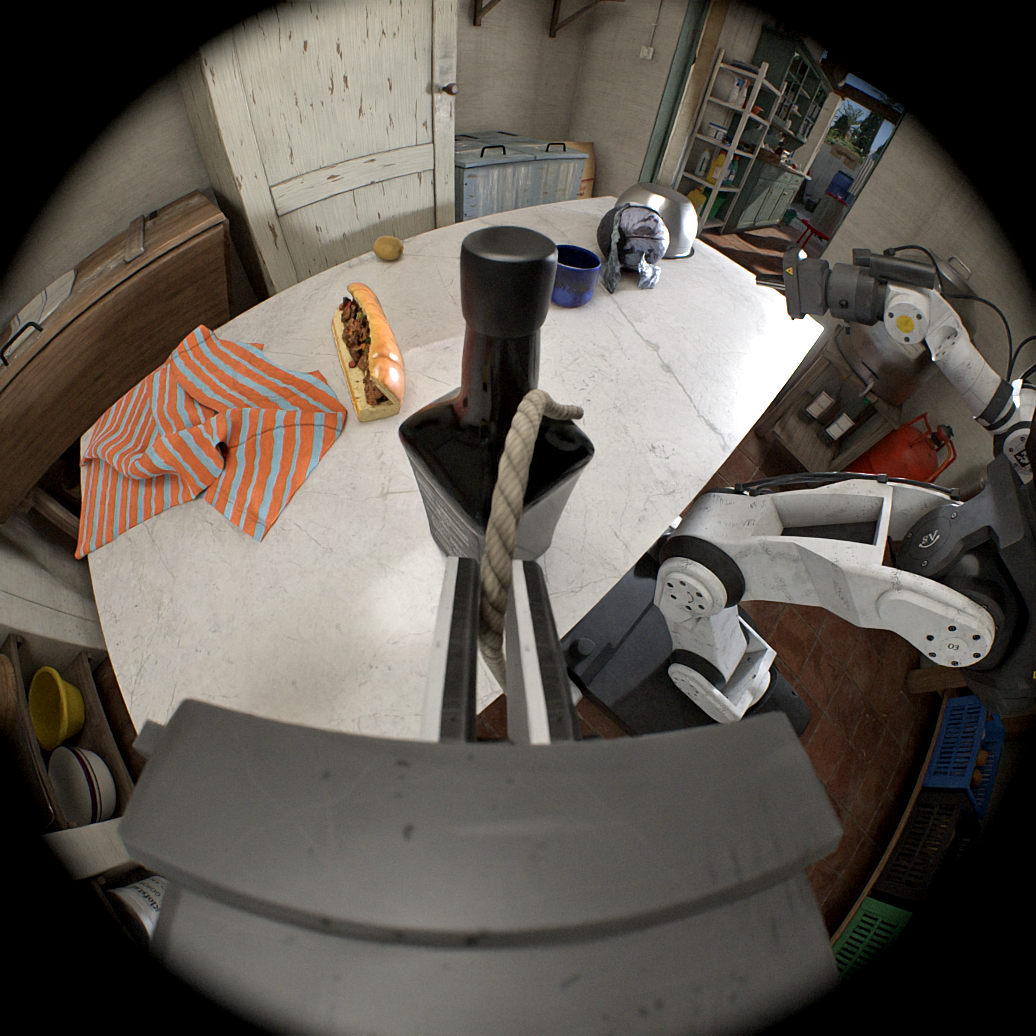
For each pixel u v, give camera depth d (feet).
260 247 1.976
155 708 0.768
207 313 2.064
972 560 0.593
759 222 8.852
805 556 1.094
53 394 1.278
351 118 1.586
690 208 1.858
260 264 2.194
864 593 0.876
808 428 4.128
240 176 1.430
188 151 1.618
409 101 1.702
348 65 1.192
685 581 1.525
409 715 0.897
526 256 0.307
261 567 1.016
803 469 4.470
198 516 1.057
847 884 2.053
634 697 2.570
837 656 3.339
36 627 1.591
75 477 2.305
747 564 1.381
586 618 2.732
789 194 8.484
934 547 0.730
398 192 2.405
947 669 2.595
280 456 1.169
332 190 2.003
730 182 6.707
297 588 1.005
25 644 1.461
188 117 1.326
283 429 1.167
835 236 2.840
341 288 1.643
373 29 1.014
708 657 2.123
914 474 3.026
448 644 0.225
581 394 1.418
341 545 1.076
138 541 0.984
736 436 1.425
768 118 4.766
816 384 4.440
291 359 1.395
